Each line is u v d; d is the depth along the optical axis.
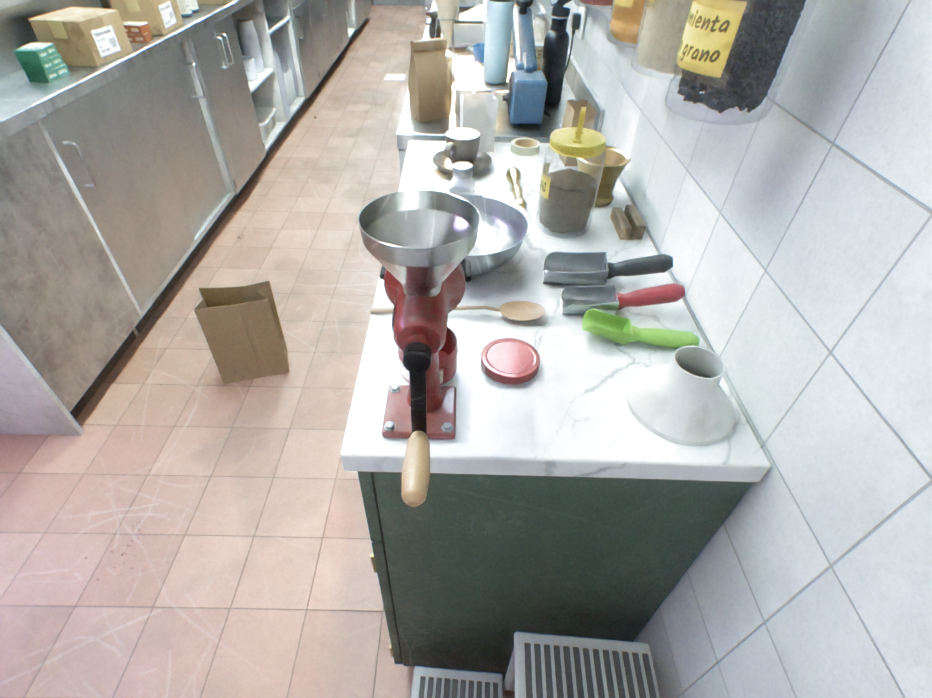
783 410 0.581
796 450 0.558
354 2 5.862
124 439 1.722
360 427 0.624
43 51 1.587
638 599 0.877
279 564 1.413
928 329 0.410
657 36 0.638
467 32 2.009
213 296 1.804
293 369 1.980
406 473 0.498
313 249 2.632
